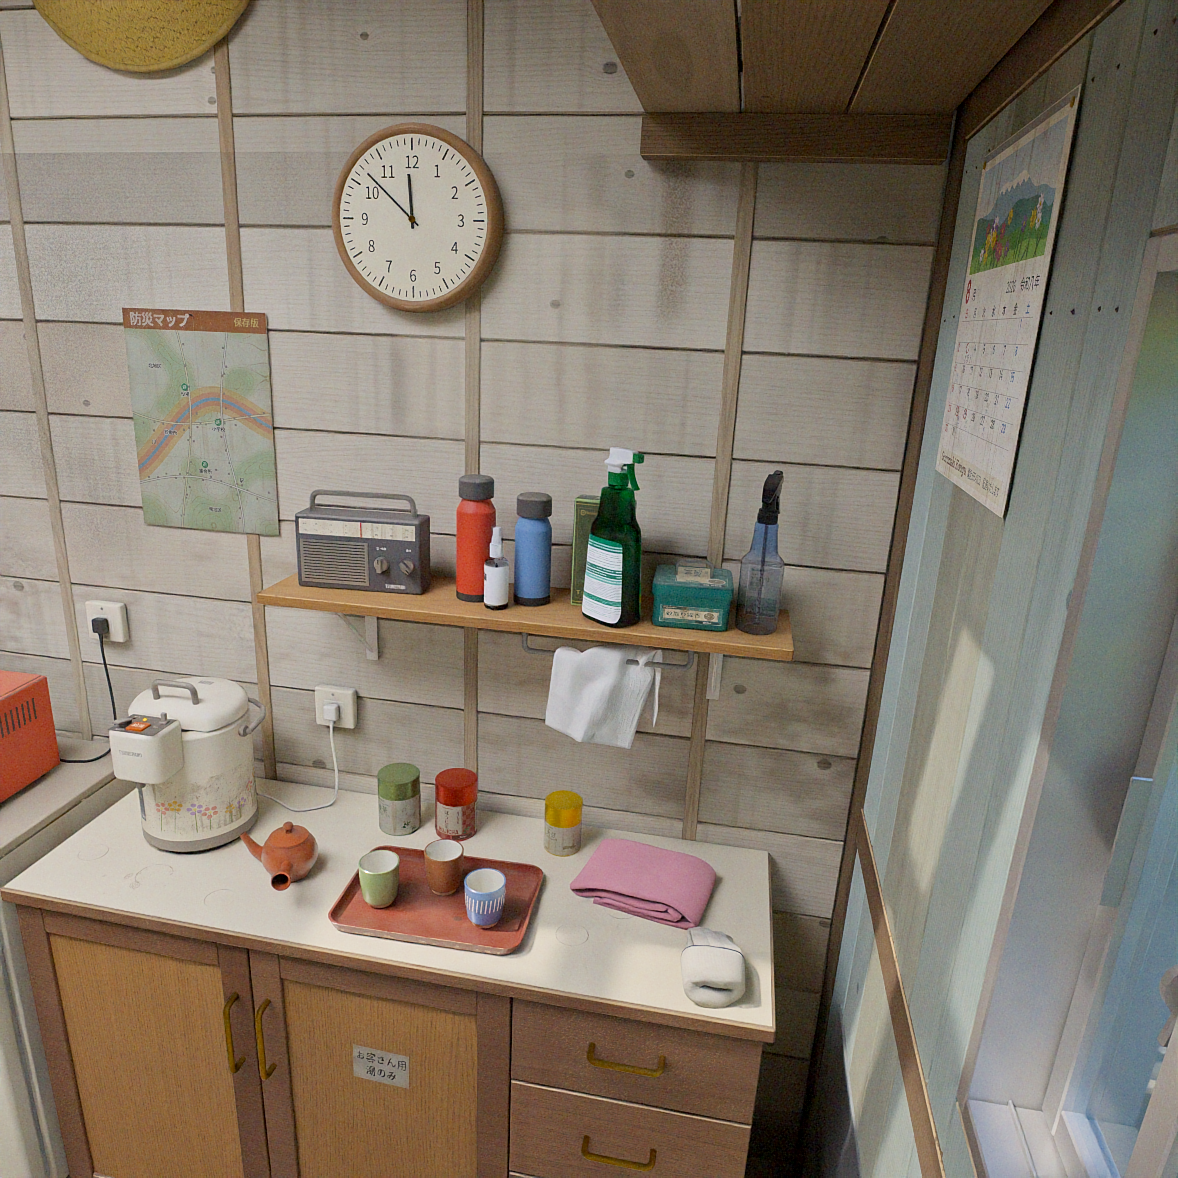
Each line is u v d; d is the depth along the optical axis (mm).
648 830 1722
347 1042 1435
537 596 1479
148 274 1586
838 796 1623
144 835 1598
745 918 1480
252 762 1648
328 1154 1524
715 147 1303
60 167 1559
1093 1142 730
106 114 1515
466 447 1562
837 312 1384
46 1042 1573
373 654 1714
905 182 1312
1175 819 702
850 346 1395
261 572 1718
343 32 1402
